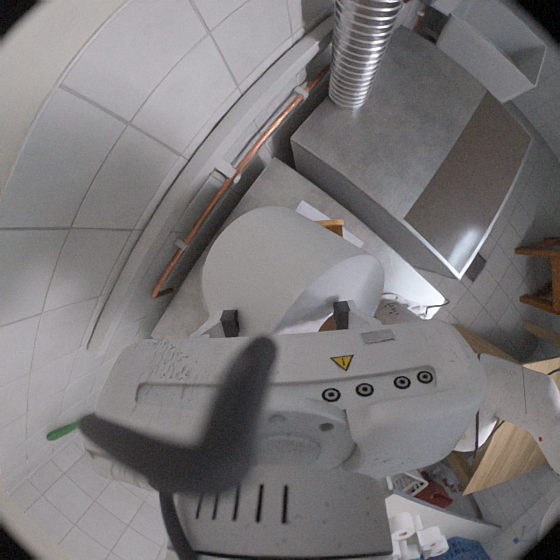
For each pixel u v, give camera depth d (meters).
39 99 0.132
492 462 0.889
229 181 0.592
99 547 0.443
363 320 0.168
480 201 0.582
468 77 0.522
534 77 0.554
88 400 0.713
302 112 0.716
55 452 0.620
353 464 0.101
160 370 0.131
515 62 0.752
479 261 1.488
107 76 0.177
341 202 0.917
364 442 0.086
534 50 0.552
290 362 0.130
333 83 0.507
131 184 0.349
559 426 0.171
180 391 0.121
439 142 0.577
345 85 0.481
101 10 0.108
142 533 0.615
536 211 1.362
